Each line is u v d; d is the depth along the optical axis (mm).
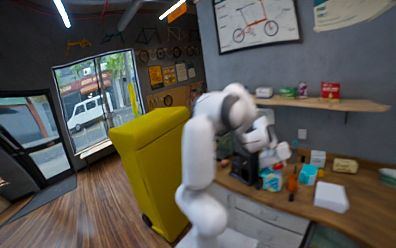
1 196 2377
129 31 4218
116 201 2319
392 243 476
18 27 2336
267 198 872
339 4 663
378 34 612
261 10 1063
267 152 865
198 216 450
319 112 961
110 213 2031
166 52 5247
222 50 1476
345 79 739
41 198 2380
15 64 2323
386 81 630
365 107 581
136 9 2693
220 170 1264
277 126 1281
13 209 2293
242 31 1257
